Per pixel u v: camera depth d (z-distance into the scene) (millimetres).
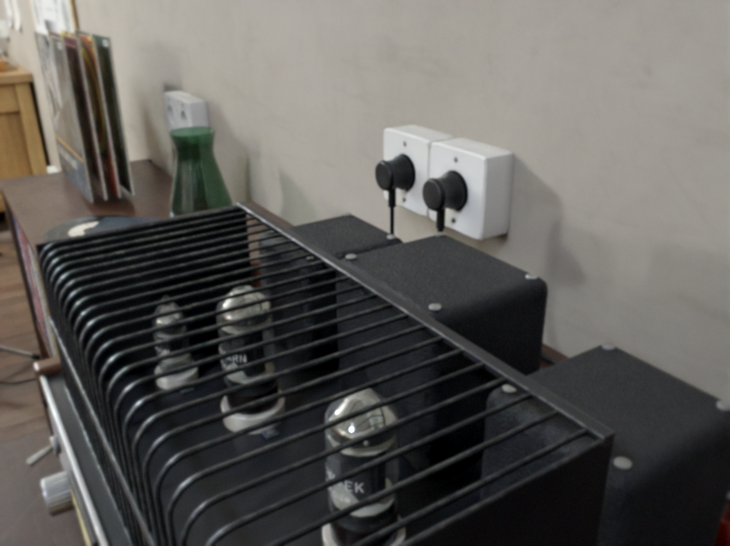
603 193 556
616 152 536
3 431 1916
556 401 229
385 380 245
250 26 1057
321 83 909
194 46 1289
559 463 202
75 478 354
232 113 1203
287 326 445
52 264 358
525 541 206
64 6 2181
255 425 220
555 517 211
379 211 858
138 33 1586
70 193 1472
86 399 318
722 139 461
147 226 405
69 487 376
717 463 259
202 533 311
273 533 310
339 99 879
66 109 1353
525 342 342
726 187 466
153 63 1540
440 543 182
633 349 566
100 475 343
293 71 970
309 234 450
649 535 246
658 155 505
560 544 218
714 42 451
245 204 436
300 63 946
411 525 313
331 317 427
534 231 633
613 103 528
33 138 3365
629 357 300
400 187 721
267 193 1152
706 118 467
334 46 860
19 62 3582
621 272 559
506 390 275
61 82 1331
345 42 835
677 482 244
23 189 1506
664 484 239
